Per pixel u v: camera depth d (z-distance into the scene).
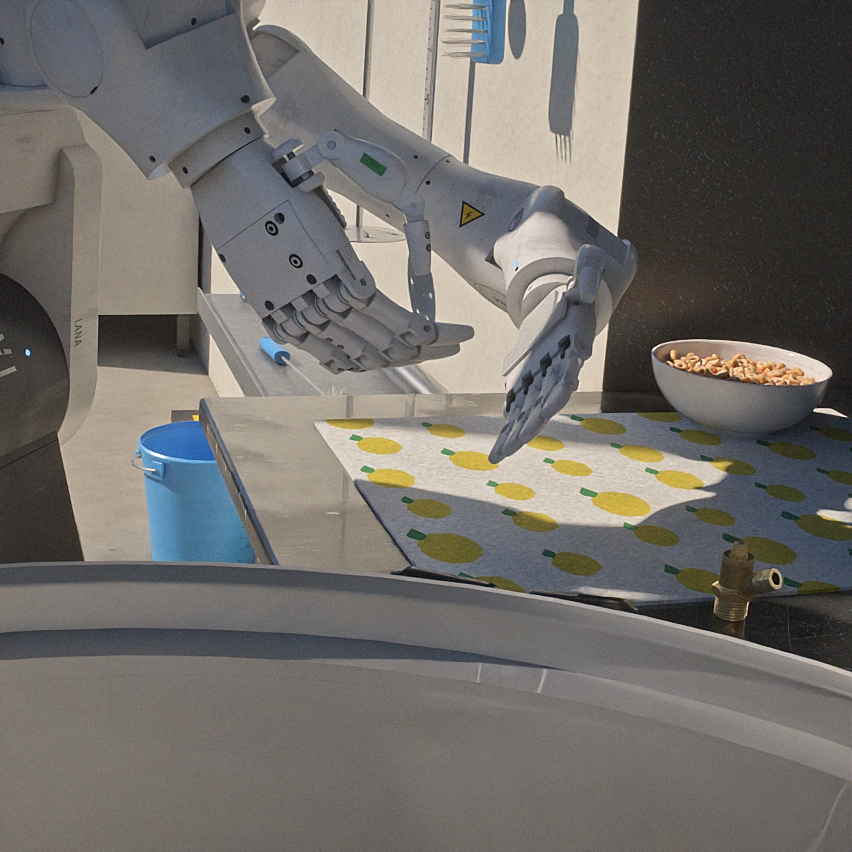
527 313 1.009
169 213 4.252
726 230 1.318
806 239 1.346
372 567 0.874
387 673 0.205
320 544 0.906
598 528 0.959
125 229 4.229
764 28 1.265
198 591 0.208
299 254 0.690
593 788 0.199
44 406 0.935
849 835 0.180
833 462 1.145
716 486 1.064
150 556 2.827
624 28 1.268
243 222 0.700
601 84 1.324
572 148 1.400
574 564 0.892
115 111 0.669
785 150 1.310
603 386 1.332
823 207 1.340
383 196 0.688
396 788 0.208
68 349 0.954
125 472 3.318
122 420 3.726
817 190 1.333
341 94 1.166
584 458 1.112
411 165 1.137
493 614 0.205
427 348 0.741
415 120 1.958
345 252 0.690
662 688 0.198
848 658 0.782
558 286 0.990
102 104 0.670
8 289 0.937
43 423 0.942
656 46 1.241
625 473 1.082
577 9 1.375
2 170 0.856
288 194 0.682
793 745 0.187
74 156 0.921
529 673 0.203
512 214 1.089
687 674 0.197
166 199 4.237
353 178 0.687
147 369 4.256
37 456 0.945
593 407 1.274
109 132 0.684
